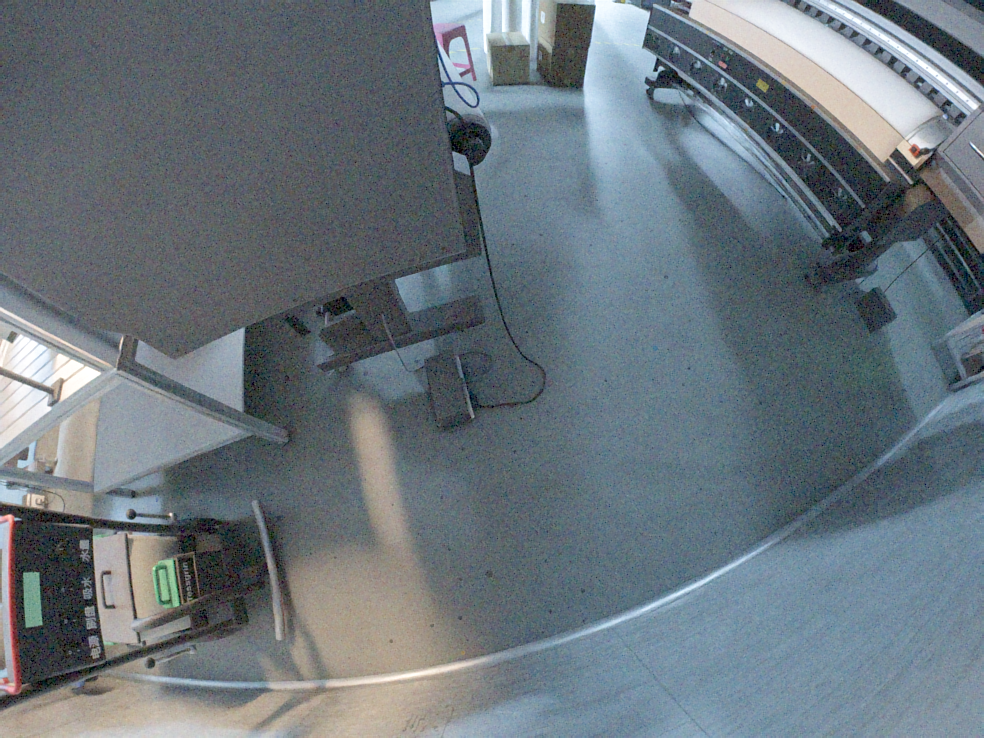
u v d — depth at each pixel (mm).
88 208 149
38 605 205
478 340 1261
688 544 1013
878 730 176
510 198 1520
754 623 590
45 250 144
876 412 1148
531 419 1163
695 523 1035
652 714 449
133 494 1032
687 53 1299
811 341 1269
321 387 1207
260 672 847
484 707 640
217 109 155
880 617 350
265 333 1295
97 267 196
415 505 1070
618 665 674
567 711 548
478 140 690
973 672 138
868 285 1411
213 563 766
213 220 237
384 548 1022
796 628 484
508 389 1198
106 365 414
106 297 230
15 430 377
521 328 1276
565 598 970
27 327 243
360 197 290
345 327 1055
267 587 959
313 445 1134
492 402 1183
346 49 160
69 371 428
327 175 253
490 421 1161
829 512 944
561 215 1479
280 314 780
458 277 1359
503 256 1393
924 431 1006
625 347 1250
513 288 1337
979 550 277
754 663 457
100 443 887
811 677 337
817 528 884
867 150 749
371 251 361
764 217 1537
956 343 1162
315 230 304
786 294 1354
